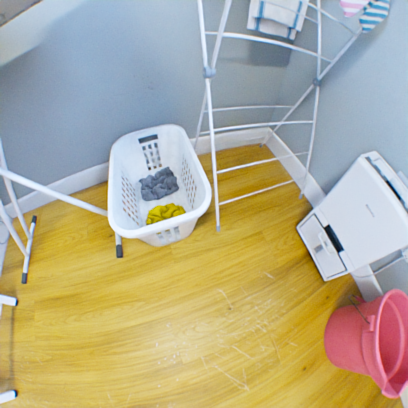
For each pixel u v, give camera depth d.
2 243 0.587
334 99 0.551
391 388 0.178
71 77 0.444
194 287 0.633
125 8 0.346
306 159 0.846
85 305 0.547
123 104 0.642
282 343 0.508
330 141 0.653
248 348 0.506
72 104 0.526
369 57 0.324
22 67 0.303
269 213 0.836
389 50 0.244
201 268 0.677
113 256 0.679
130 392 0.390
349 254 0.467
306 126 0.771
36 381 0.314
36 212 0.770
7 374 0.274
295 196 0.906
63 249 0.668
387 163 0.406
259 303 0.601
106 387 0.384
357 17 0.280
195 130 0.918
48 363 0.376
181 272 0.664
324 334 0.503
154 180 0.868
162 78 0.621
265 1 0.328
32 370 0.334
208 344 0.515
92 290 0.586
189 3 0.401
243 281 0.651
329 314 0.553
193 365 0.470
